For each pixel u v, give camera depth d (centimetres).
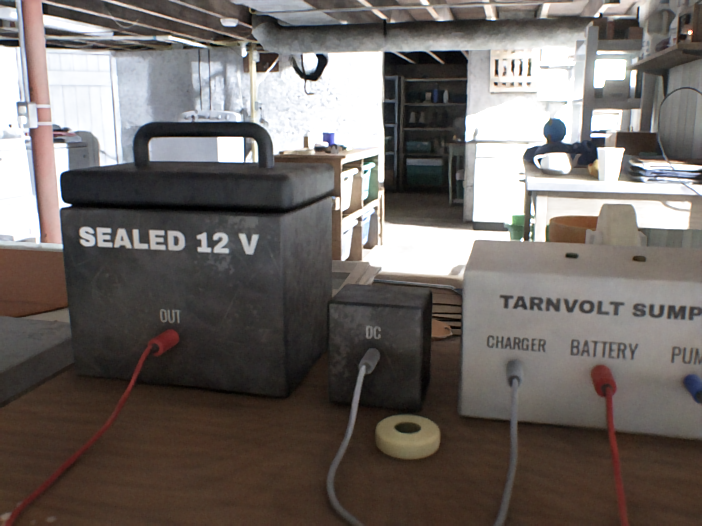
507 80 603.8
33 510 37.2
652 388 45.1
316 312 59.0
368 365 46.8
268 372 52.2
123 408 50.7
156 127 57.0
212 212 50.7
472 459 43.1
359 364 47.2
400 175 950.2
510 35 493.5
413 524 36.1
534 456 43.4
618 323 44.7
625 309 44.4
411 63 960.5
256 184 49.7
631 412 45.8
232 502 38.2
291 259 51.4
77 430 47.0
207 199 50.9
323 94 693.5
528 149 317.3
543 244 56.0
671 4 351.6
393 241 580.8
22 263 126.8
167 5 497.7
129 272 53.4
